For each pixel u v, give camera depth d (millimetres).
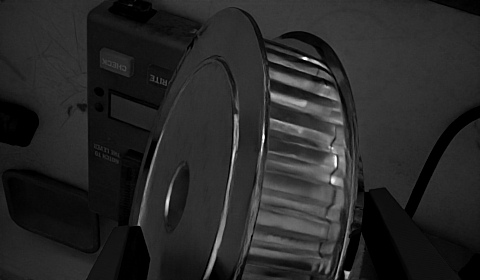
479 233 340
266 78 74
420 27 278
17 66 395
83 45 362
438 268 74
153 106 322
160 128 125
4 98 420
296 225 73
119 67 310
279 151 74
